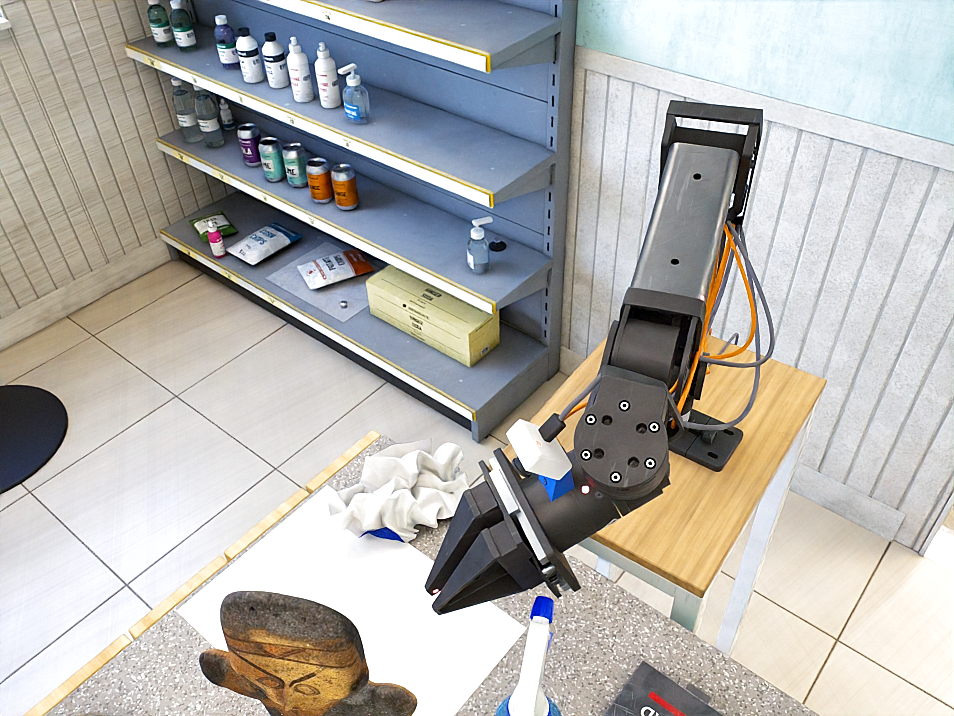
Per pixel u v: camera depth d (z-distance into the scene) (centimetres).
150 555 203.8
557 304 229.0
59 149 252.0
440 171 188.8
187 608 85.4
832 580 193.2
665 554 91.9
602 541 94.5
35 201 252.7
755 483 99.0
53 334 269.0
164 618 84.6
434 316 228.5
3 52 229.1
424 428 233.0
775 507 127.5
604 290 218.4
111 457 228.4
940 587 191.3
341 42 225.0
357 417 237.0
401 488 93.2
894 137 148.9
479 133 203.0
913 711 170.3
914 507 191.4
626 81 179.5
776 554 198.8
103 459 227.9
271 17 239.0
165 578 198.8
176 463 226.0
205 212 296.1
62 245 265.2
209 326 270.0
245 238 274.3
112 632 188.6
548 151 195.2
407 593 85.9
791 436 104.4
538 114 193.5
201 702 78.0
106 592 196.4
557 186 201.9
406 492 90.2
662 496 97.9
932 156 146.6
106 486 220.7
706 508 96.4
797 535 202.7
